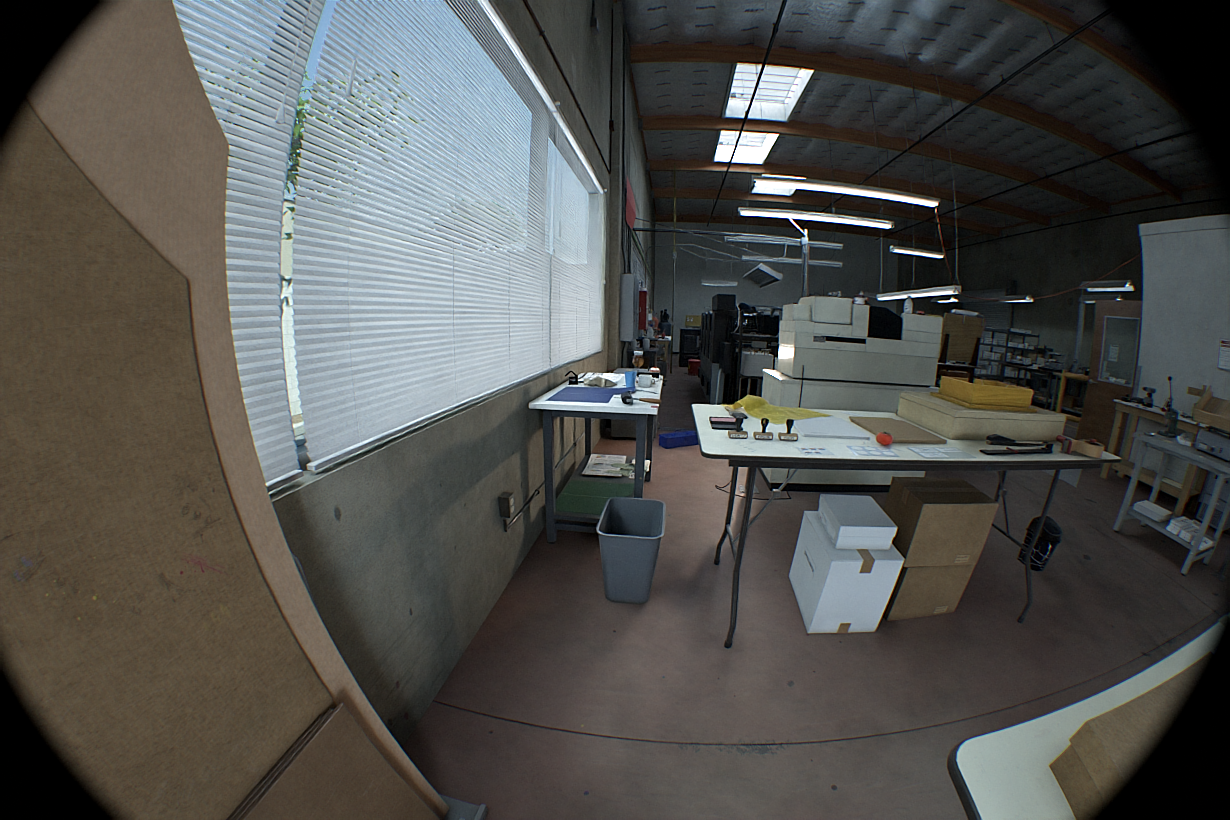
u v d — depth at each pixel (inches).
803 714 40.03
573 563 78.93
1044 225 303.93
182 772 8.14
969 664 41.16
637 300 195.38
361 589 32.88
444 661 46.83
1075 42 65.25
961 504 49.30
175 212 13.08
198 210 14.42
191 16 9.73
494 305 64.23
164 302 13.18
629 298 177.30
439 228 45.32
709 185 433.23
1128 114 84.10
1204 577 28.86
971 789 6.64
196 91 11.83
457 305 52.08
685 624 60.53
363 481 34.23
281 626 18.04
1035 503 89.06
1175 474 67.36
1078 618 40.94
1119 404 91.16
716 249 580.32
